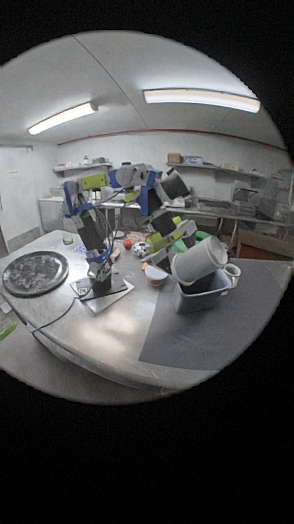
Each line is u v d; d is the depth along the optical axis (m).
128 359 0.257
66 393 0.417
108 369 0.231
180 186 0.279
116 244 0.948
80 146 2.895
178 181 0.277
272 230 1.168
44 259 0.756
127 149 2.514
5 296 0.443
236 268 0.412
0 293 0.460
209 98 0.745
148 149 2.354
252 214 1.389
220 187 1.991
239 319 0.281
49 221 2.818
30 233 2.710
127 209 2.907
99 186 0.377
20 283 0.538
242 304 0.336
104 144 2.663
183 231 0.331
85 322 0.392
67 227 2.627
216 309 0.366
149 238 0.302
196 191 2.221
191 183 2.220
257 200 1.675
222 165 1.737
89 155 2.878
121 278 0.598
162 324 0.366
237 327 0.256
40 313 0.403
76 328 0.364
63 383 0.495
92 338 0.331
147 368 0.222
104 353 0.279
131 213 2.896
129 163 0.339
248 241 0.987
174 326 0.348
